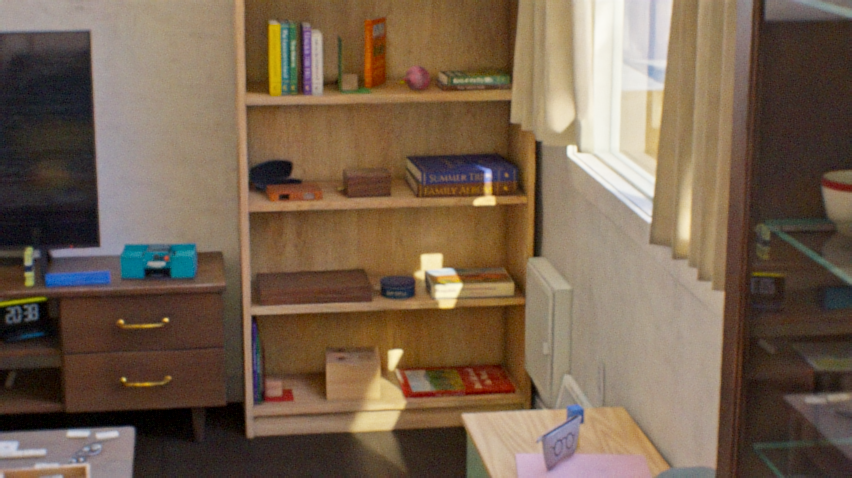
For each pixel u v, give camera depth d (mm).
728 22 2838
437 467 4732
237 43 4673
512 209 5137
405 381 5152
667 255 3610
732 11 2830
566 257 4647
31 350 4751
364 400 5016
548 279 4675
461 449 4870
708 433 3414
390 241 5200
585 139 4177
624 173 4194
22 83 4756
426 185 4881
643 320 3878
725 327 1989
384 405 4993
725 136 2883
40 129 4795
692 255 3103
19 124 4783
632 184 4106
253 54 5000
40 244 4875
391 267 5221
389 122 5110
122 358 4769
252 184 5070
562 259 4698
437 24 5059
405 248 5213
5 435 3760
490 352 5336
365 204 4845
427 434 4990
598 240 4279
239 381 5251
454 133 5148
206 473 4683
